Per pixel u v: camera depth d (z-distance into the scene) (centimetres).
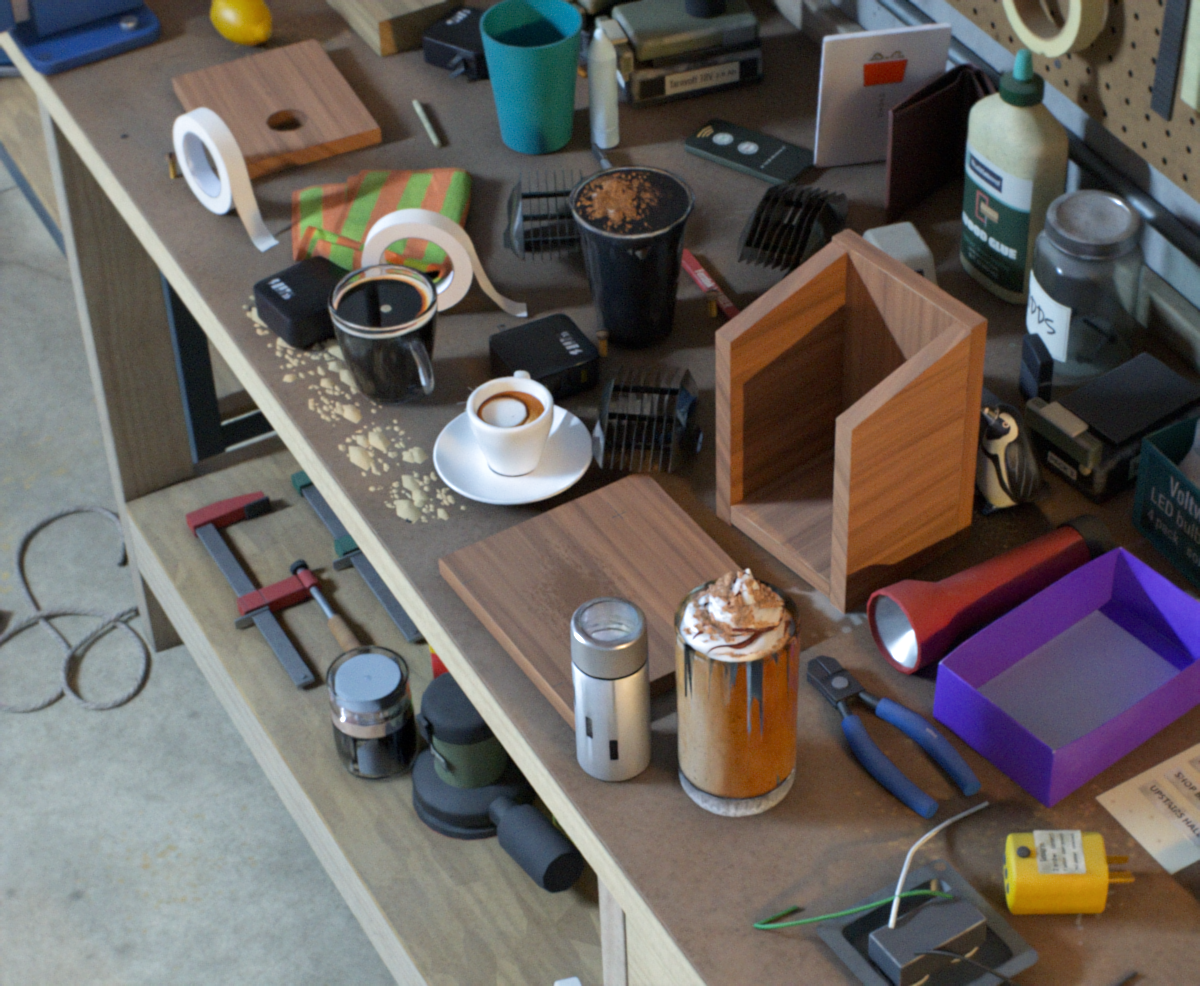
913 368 177.7
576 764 177.2
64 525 330.5
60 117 239.7
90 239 272.8
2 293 366.1
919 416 179.9
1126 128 202.2
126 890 287.1
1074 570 186.5
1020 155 203.1
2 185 385.5
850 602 186.8
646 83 232.8
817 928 165.1
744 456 190.6
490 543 190.7
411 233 207.2
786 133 231.3
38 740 303.5
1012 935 164.5
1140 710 174.1
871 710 180.5
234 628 281.9
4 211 380.6
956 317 179.3
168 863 289.9
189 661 312.7
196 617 283.2
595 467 199.1
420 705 273.3
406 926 252.1
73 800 296.7
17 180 357.7
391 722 260.2
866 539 183.8
